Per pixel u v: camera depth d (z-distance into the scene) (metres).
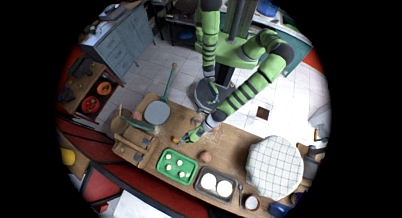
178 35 2.283
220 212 0.762
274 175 0.673
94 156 0.753
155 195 0.672
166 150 0.850
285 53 0.413
